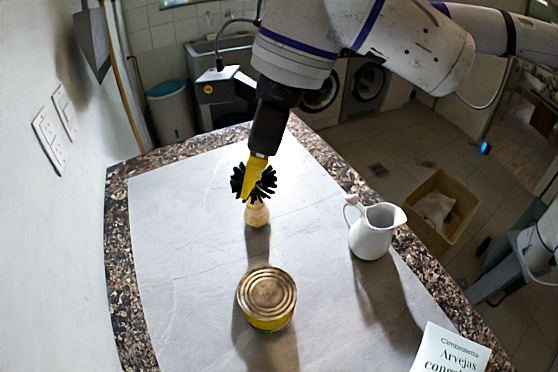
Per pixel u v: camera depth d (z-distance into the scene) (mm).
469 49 176
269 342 329
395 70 237
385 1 173
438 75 205
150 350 300
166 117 1746
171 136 1877
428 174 1949
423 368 253
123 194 535
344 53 1840
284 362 307
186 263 420
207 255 435
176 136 1835
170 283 389
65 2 322
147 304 356
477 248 1403
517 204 1695
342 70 1963
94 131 558
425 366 254
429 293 375
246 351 317
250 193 379
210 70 300
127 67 1022
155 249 436
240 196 377
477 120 2295
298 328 346
